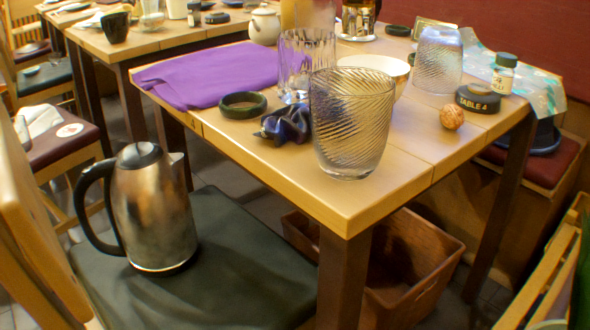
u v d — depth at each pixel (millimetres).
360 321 944
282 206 1527
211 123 538
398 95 509
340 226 377
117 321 548
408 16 1486
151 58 1015
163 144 832
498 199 899
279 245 702
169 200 583
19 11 2440
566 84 1076
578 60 1014
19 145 497
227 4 1312
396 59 546
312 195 397
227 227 745
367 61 567
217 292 609
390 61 554
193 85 635
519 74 723
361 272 486
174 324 552
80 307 303
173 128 809
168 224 591
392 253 1185
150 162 564
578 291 266
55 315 301
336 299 491
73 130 1116
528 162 928
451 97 610
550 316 510
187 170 873
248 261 669
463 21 1307
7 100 2132
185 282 626
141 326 544
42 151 1013
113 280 622
